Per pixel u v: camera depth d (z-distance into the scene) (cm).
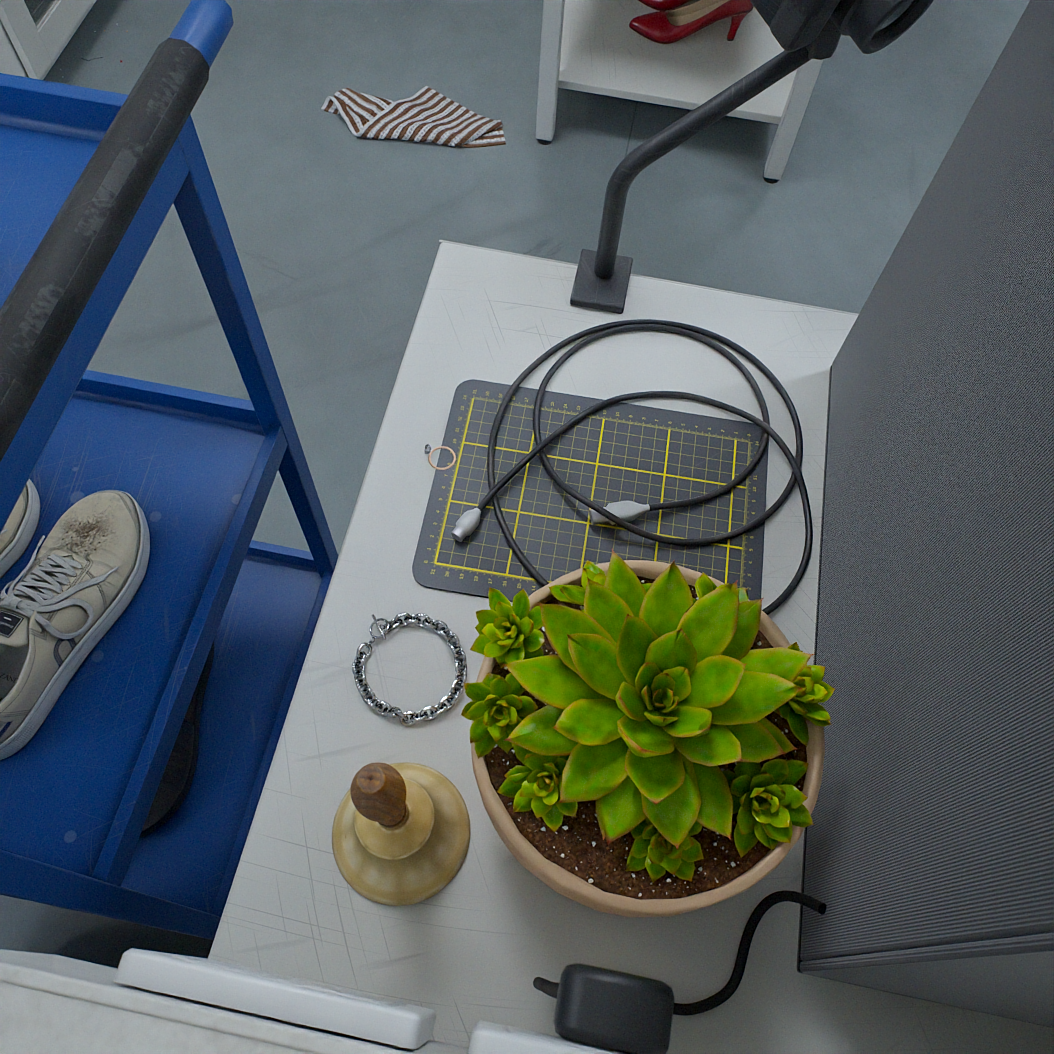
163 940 119.5
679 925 53.3
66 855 77.4
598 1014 28.1
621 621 43.7
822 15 57.1
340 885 53.6
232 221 177.2
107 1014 24.1
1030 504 35.5
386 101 191.0
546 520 64.8
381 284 171.5
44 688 80.8
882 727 46.4
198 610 84.7
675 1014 50.9
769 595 63.1
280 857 54.2
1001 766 33.9
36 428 53.2
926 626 43.3
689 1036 50.7
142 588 88.7
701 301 74.9
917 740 41.8
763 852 43.9
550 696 42.3
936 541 44.1
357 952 52.0
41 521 91.6
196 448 96.1
